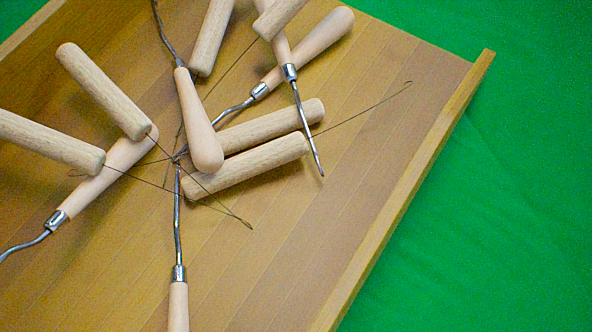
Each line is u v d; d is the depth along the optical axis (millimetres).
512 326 339
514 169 387
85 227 354
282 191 369
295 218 361
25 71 364
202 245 351
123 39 423
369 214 364
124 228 355
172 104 398
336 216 362
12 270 340
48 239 350
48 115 391
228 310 333
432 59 422
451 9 452
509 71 425
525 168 388
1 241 348
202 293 337
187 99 371
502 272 354
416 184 323
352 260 291
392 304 343
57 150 326
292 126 379
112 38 423
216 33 400
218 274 343
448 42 437
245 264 346
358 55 422
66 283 338
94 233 353
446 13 450
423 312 341
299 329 329
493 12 452
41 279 338
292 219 361
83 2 379
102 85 357
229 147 369
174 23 431
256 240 353
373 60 420
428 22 445
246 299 336
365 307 341
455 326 338
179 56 417
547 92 418
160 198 365
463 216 370
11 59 349
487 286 349
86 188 332
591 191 381
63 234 352
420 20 446
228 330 328
